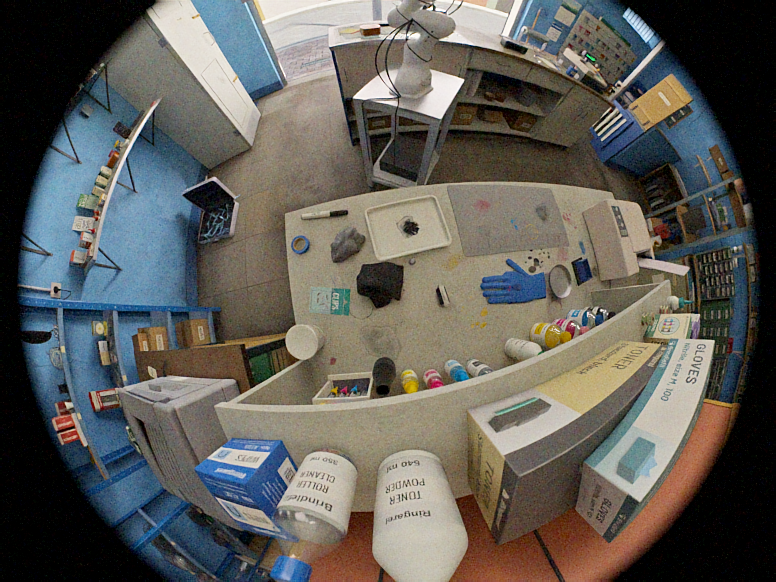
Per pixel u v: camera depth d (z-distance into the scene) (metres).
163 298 0.939
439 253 0.536
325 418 0.185
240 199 1.401
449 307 0.524
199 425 0.254
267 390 0.299
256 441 0.175
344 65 0.680
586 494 0.058
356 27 0.544
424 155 0.856
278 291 1.330
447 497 0.109
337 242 0.509
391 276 0.496
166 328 0.768
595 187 1.431
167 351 0.449
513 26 0.729
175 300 1.063
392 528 0.079
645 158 0.954
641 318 0.191
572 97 0.716
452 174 1.408
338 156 1.425
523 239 0.538
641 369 0.100
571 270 0.533
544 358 0.191
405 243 0.535
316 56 1.642
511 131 1.349
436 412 0.186
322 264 0.534
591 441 0.076
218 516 0.163
